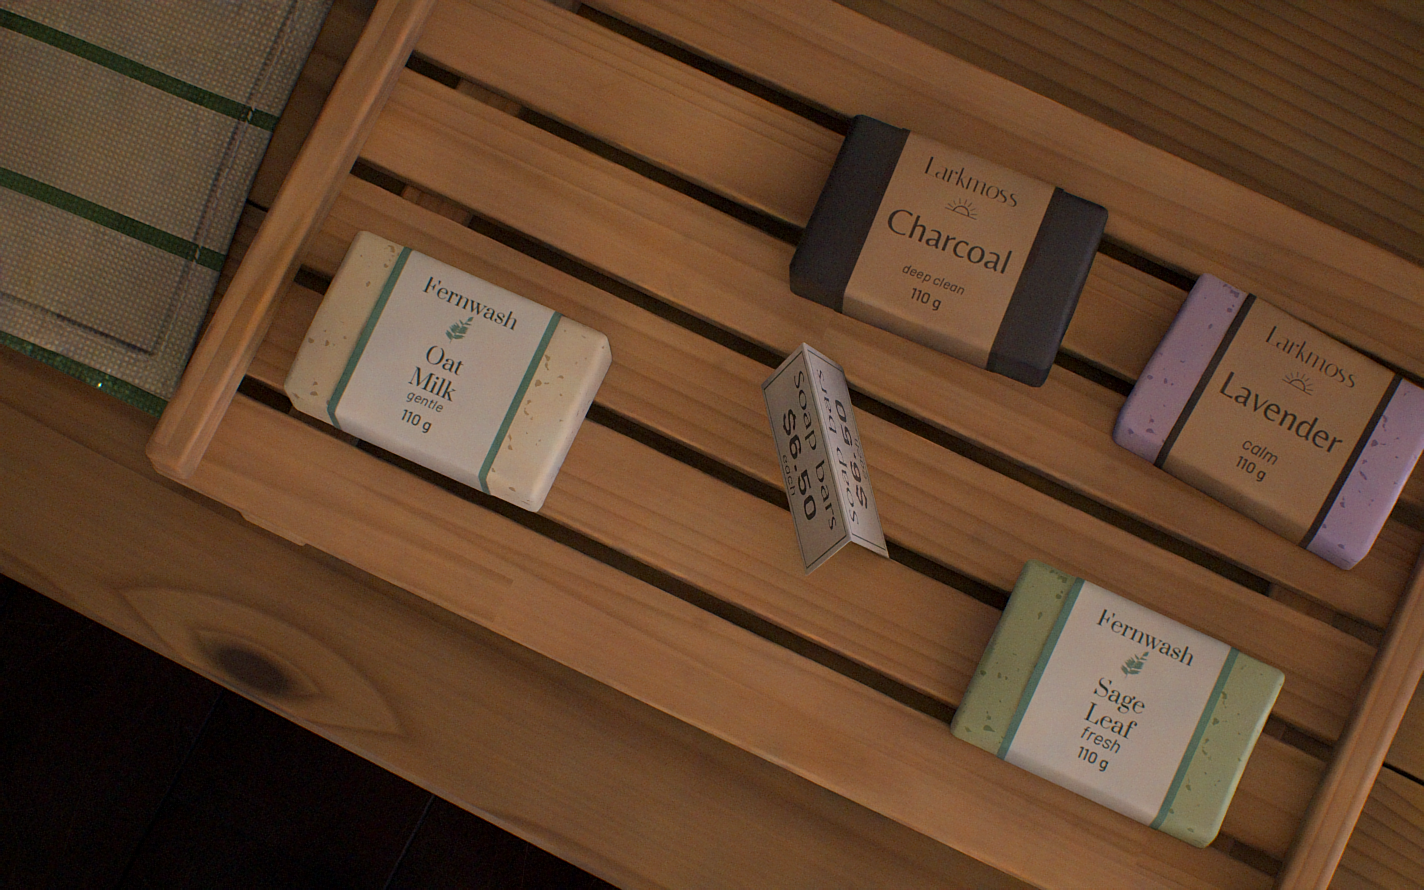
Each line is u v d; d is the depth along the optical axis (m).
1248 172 1.220
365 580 1.191
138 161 1.217
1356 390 1.155
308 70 1.227
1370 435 1.152
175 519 1.195
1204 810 1.128
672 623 1.167
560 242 1.193
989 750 1.153
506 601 1.168
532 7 1.210
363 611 1.189
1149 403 1.155
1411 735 1.181
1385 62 1.229
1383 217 1.217
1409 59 1.229
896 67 1.206
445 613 1.189
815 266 1.164
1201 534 1.173
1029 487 1.177
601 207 1.195
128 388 1.203
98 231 1.212
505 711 1.182
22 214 1.213
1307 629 1.167
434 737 1.181
